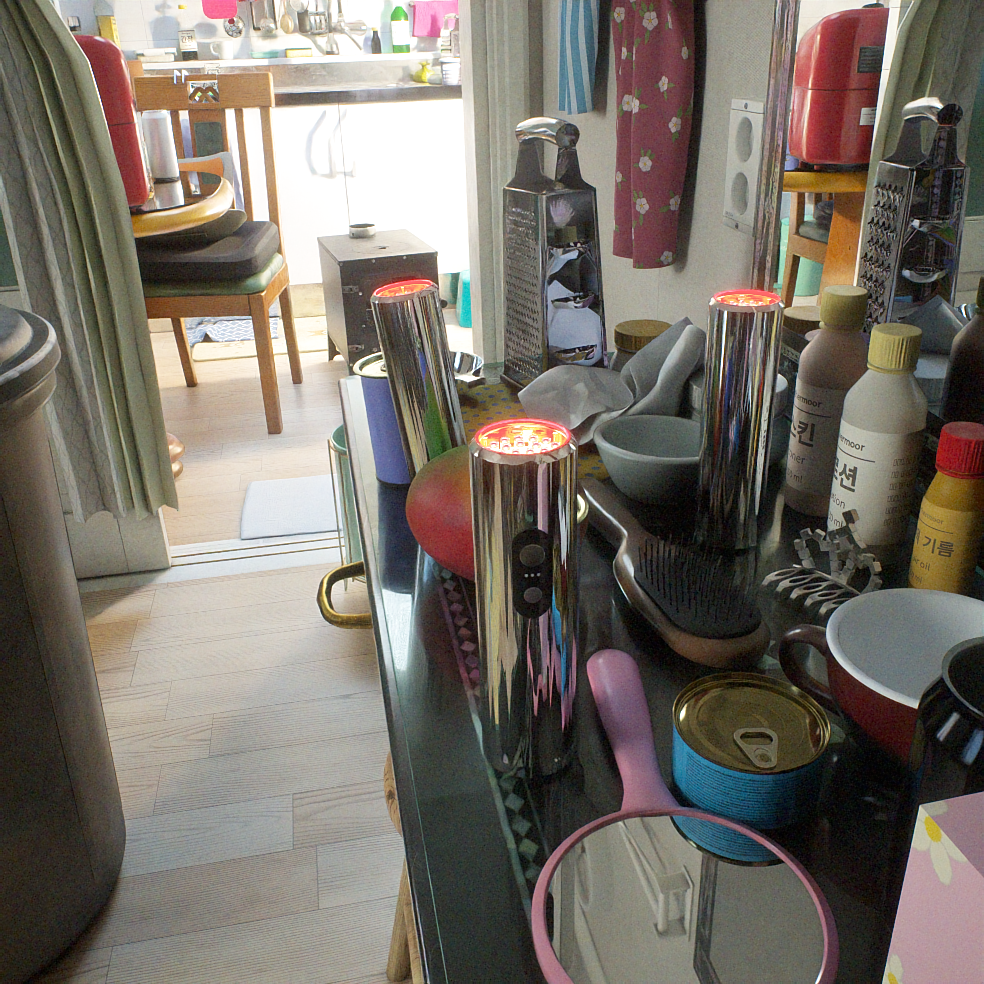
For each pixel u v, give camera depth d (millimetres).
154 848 1359
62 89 1574
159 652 1794
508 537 394
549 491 386
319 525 2219
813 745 415
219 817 1409
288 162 3525
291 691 1674
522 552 393
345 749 1534
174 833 1383
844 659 426
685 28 1041
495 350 1966
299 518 2253
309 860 1330
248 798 1442
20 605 1018
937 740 317
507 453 382
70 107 1589
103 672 1743
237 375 3253
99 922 1247
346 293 2842
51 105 1582
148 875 1315
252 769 1499
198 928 1234
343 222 3652
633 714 473
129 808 1431
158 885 1299
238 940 1216
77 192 1645
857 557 574
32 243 1671
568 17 1360
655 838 402
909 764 339
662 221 1142
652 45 1073
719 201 1070
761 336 572
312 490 2390
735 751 413
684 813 413
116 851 1269
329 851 1344
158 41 3816
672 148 1095
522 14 1694
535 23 1724
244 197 2896
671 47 1061
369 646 1790
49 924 1147
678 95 1069
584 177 1574
